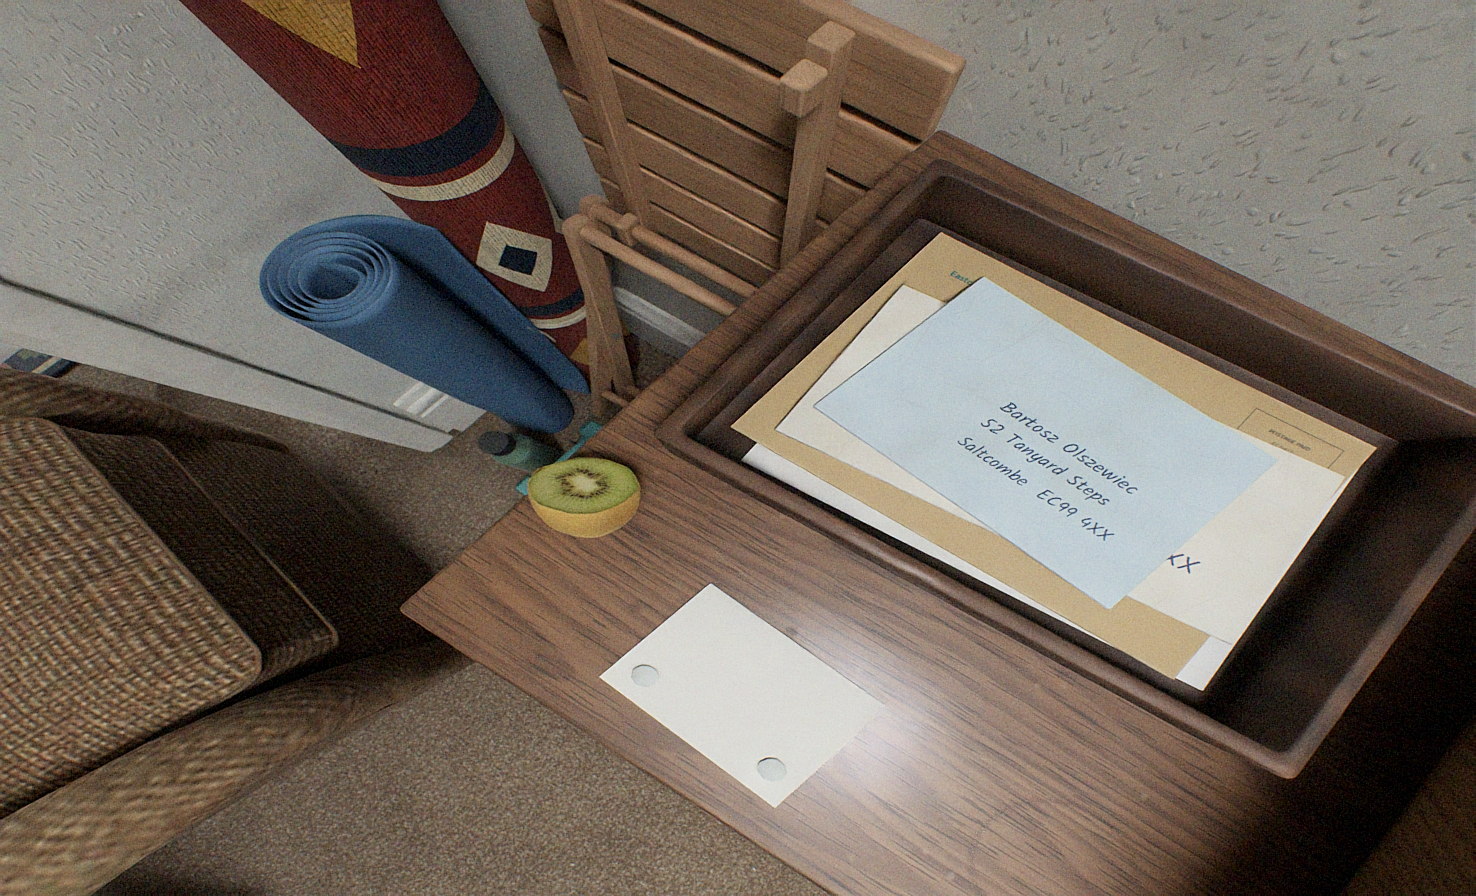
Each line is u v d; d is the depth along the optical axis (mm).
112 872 392
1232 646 199
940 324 214
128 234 421
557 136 503
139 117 376
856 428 206
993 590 204
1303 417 210
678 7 284
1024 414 207
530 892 826
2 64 317
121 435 623
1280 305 231
